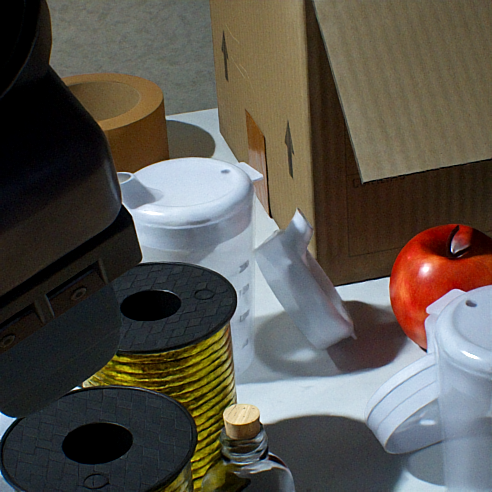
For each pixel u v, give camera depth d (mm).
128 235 324
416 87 772
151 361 652
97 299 353
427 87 773
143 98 1033
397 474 718
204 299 681
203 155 1061
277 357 818
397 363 805
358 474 720
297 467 728
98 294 351
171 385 660
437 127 765
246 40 945
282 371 805
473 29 789
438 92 773
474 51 784
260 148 953
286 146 884
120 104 1070
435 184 868
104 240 319
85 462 608
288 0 819
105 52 1116
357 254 876
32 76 291
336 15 781
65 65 1113
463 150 763
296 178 876
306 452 739
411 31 784
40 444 587
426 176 864
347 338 831
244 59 960
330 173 846
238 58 979
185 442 583
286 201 912
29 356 353
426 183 866
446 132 765
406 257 799
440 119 767
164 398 611
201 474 688
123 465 572
